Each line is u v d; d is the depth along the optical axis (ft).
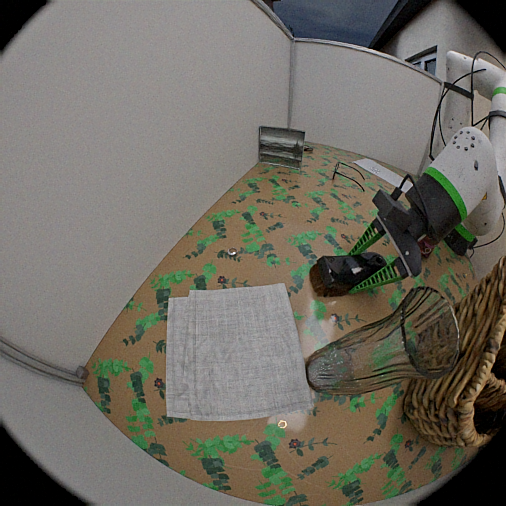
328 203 1.679
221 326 0.860
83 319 0.606
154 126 0.773
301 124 3.216
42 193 0.342
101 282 0.722
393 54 3.147
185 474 0.261
